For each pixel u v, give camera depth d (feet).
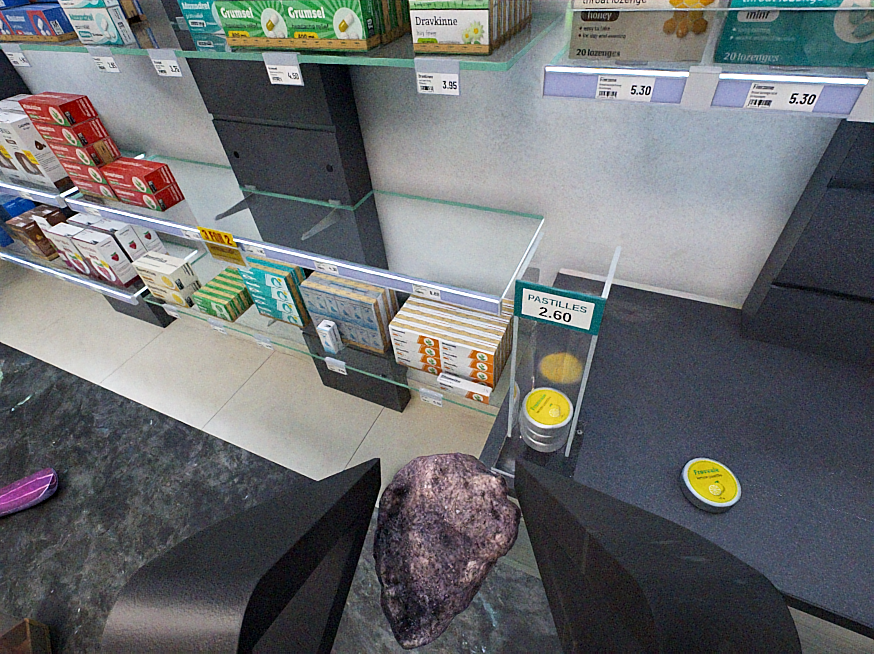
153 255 3.779
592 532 0.268
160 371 5.166
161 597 0.206
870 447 1.833
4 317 6.135
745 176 2.047
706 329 2.371
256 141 2.839
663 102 1.287
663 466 1.842
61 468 1.515
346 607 1.150
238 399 4.778
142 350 5.446
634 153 2.182
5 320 6.085
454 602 0.381
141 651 0.199
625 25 1.245
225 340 5.462
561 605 0.322
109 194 3.145
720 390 2.088
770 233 2.163
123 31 2.103
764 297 2.126
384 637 1.097
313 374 4.954
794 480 1.759
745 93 1.194
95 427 1.629
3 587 1.250
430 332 2.850
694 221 2.277
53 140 2.980
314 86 2.390
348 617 1.133
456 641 1.080
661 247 2.445
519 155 2.438
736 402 2.035
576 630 0.306
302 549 0.264
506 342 2.946
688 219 2.283
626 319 2.469
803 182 1.967
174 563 0.225
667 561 0.230
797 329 2.154
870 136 1.570
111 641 0.200
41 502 1.429
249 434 4.445
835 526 1.628
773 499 1.713
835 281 1.937
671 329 2.390
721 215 2.203
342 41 1.649
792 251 1.930
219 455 1.504
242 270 3.345
